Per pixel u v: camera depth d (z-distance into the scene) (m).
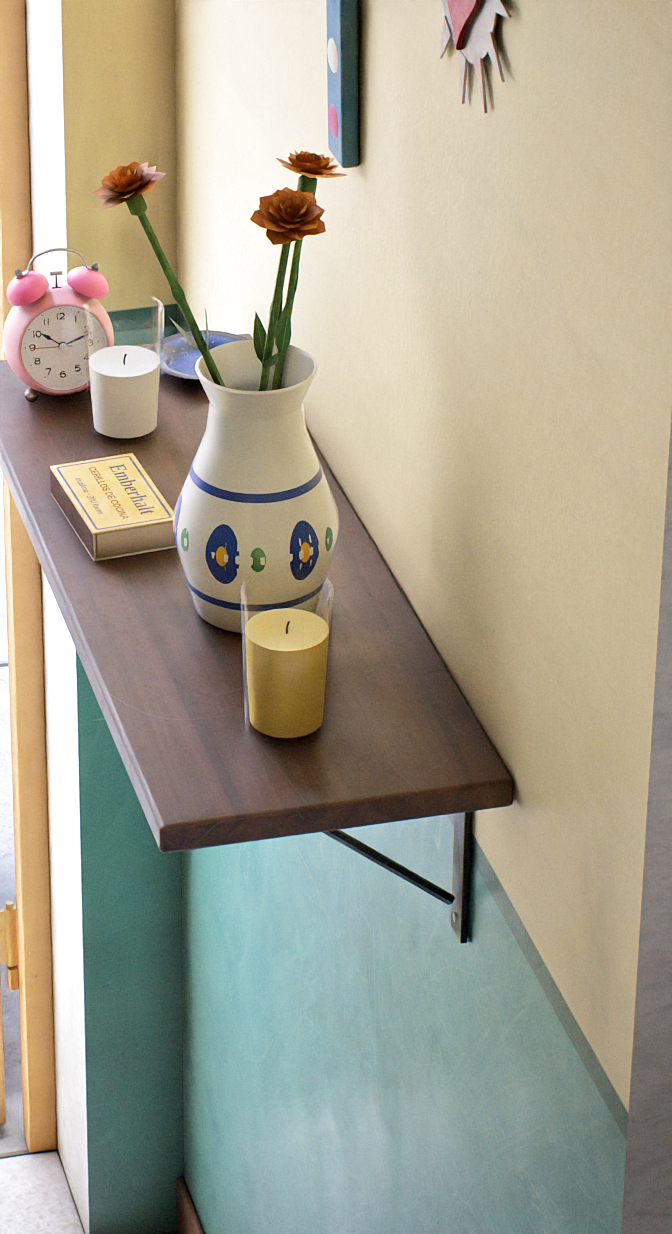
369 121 2.581
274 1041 3.239
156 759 2.432
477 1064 2.582
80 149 3.203
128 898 3.572
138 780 2.416
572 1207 2.392
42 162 3.312
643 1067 2.237
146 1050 3.660
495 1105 2.548
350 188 2.653
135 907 3.579
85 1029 3.631
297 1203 3.221
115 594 2.628
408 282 2.529
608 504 2.156
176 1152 3.727
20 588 3.576
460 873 2.546
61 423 2.868
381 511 2.670
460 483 2.458
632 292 2.071
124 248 3.256
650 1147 2.267
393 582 2.639
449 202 2.409
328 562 2.568
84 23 3.151
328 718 2.475
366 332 2.654
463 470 2.448
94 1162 3.709
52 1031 3.824
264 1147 3.333
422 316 2.504
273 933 3.193
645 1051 2.232
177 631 2.581
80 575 2.653
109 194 2.452
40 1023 3.816
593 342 2.149
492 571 2.407
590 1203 2.351
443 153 2.410
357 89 2.590
